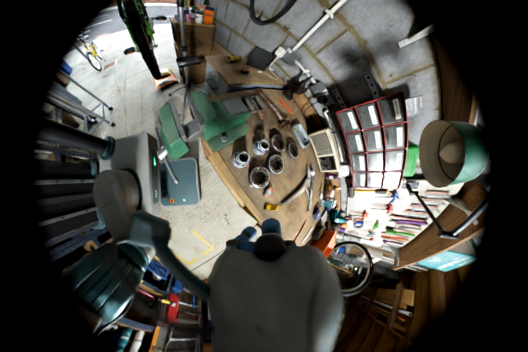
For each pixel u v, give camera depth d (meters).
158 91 0.419
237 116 0.205
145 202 0.120
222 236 1.061
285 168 0.381
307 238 0.499
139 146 0.104
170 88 0.527
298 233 0.435
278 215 0.365
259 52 0.171
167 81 0.411
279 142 0.369
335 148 0.378
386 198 0.206
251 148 0.311
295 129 0.404
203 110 0.117
